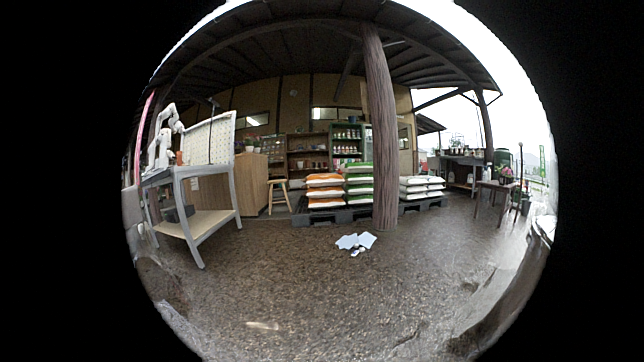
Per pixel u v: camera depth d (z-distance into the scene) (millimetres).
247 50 1172
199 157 996
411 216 1481
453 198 2043
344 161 3610
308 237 1147
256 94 3073
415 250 842
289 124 3480
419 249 843
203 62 712
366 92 1155
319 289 581
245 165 1438
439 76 2097
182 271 357
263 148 3313
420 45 965
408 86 3769
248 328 260
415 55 1543
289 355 190
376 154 1126
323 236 1166
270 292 516
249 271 641
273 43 1255
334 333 324
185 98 1451
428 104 3149
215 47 477
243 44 919
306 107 3471
